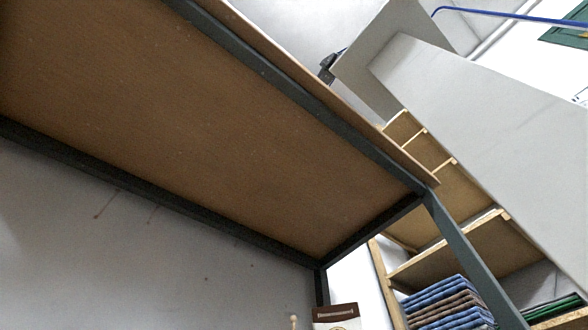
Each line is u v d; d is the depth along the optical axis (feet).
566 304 2.520
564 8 5.927
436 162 5.748
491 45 7.163
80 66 1.836
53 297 1.676
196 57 1.830
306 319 2.864
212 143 2.258
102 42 1.749
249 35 1.758
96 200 2.257
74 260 1.876
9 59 1.790
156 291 2.086
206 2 1.636
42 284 1.683
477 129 0.901
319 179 2.553
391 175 2.558
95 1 1.610
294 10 6.681
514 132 0.791
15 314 1.524
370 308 3.730
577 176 0.615
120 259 2.072
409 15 1.774
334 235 3.088
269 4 6.581
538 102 0.780
